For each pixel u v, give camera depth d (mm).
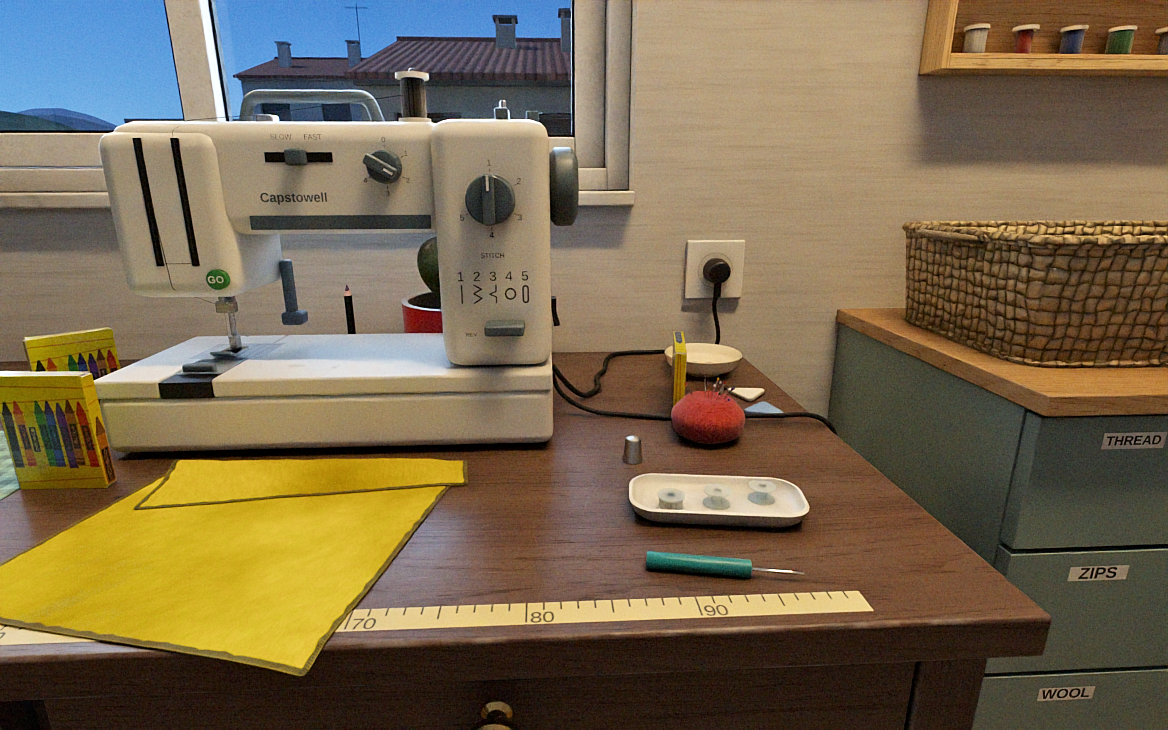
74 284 846
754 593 367
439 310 701
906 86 833
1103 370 602
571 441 587
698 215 866
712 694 385
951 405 666
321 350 625
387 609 353
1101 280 579
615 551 409
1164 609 614
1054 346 603
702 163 847
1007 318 629
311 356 603
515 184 514
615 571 388
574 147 912
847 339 892
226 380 532
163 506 463
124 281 849
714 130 836
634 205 857
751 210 868
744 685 385
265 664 314
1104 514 579
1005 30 813
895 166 862
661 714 387
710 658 341
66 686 323
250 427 545
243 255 548
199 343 655
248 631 334
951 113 846
